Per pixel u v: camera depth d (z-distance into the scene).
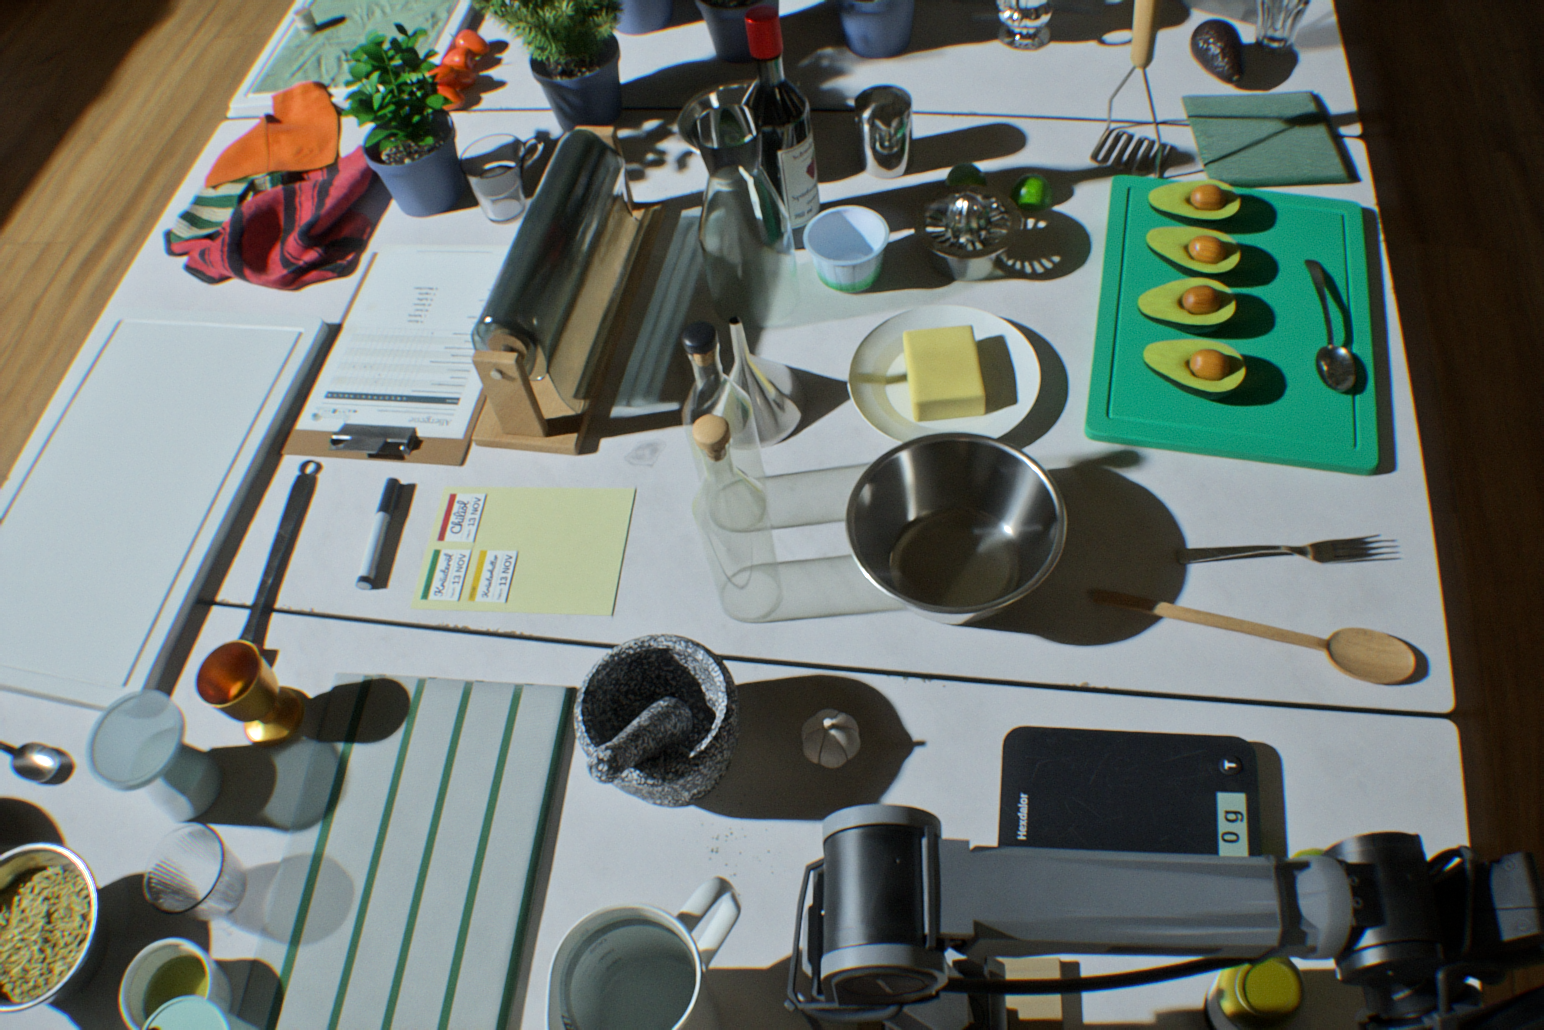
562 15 1.450
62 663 1.242
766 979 1.017
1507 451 2.101
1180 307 1.324
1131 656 1.148
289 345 1.467
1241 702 1.115
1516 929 0.628
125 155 3.040
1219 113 1.549
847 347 1.395
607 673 1.094
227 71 3.198
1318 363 1.288
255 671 1.179
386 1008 1.024
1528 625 1.909
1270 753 1.079
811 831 1.087
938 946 0.599
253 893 1.101
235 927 1.083
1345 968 0.630
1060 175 1.521
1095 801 1.055
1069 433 1.298
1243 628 1.137
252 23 3.325
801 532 1.264
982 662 1.162
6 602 1.296
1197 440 1.258
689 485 1.311
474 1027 1.008
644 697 1.138
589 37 1.497
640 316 1.455
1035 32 1.673
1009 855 0.618
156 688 1.237
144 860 1.128
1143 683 1.132
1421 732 1.072
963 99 1.622
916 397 1.292
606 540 1.281
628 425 1.365
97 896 1.041
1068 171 1.523
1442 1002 0.605
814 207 1.455
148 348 1.496
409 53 1.453
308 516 1.342
